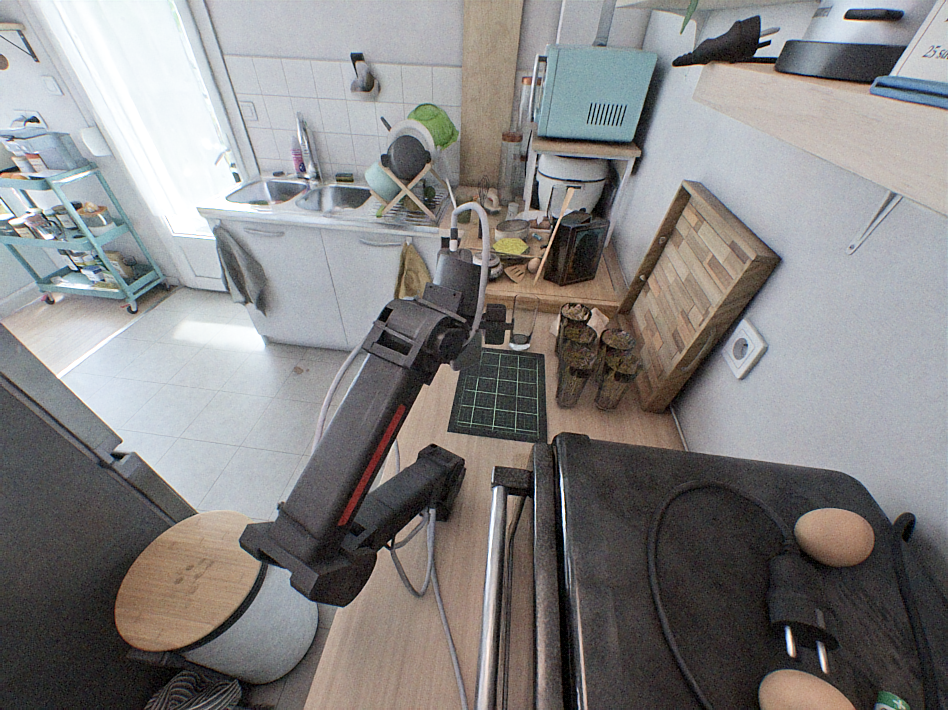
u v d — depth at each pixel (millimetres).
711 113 860
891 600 296
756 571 309
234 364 2252
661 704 246
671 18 1180
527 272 1234
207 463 1753
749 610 288
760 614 286
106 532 852
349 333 2199
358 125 1952
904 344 397
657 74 1248
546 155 1561
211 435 1869
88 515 808
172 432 1875
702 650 268
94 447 805
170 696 1012
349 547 368
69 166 2133
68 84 2017
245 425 1921
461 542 637
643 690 251
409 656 521
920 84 204
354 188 2057
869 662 266
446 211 1800
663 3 762
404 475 526
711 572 307
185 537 919
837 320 479
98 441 812
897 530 319
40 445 706
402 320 354
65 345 2332
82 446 791
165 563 874
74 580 795
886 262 426
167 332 2456
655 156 1179
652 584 292
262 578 896
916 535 366
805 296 534
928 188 191
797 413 524
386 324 357
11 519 675
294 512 321
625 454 390
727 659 265
